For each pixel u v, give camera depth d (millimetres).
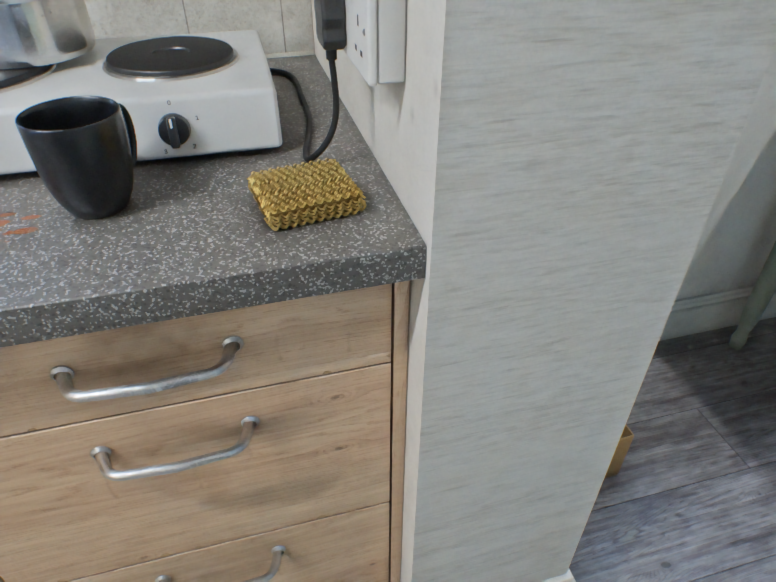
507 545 922
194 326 564
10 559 696
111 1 870
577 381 705
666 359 1698
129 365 571
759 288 1596
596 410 756
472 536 872
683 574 1202
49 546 701
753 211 1549
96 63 707
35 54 654
